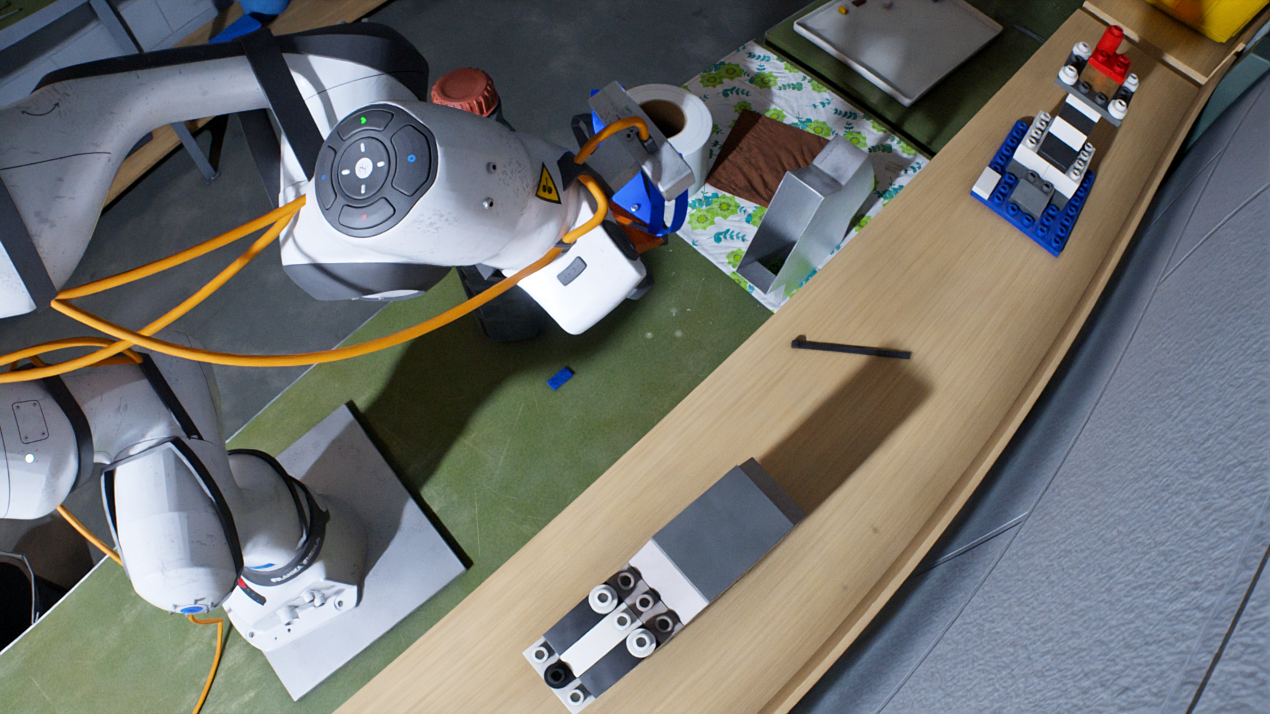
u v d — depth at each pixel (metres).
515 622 0.436
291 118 0.380
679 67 2.387
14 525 1.717
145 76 0.330
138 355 0.495
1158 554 0.179
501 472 0.894
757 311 0.983
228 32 2.189
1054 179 0.540
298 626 0.792
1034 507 0.362
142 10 2.170
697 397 0.499
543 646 0.400
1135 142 0.607
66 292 0.311
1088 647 0.179
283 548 0.671
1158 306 0.386
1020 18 1.288
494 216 0.376
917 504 0.460
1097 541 0.236
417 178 0.332
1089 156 0.538
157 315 2.023
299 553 0.703
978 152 0.594
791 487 0.469
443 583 0.825
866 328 0.518
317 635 0.796
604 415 0.924
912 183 0.577
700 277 1.008
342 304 2.010
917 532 0.451
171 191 2.250
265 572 0.693
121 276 0.328
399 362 0.964
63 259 0.311
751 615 0.434
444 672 0.422
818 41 1.209
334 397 0.944
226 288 2.053
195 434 0.524
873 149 1.107
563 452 0.904
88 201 0.316
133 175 2.040
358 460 0.894
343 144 0.339
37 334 2.015
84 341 0.420
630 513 0.465
